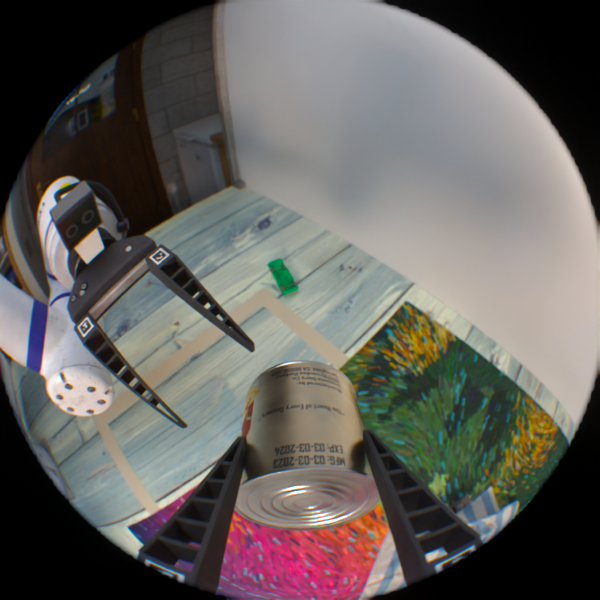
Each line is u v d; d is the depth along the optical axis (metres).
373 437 0.129
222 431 0.491
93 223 0.183
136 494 0.382
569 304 0.347
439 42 0.243
